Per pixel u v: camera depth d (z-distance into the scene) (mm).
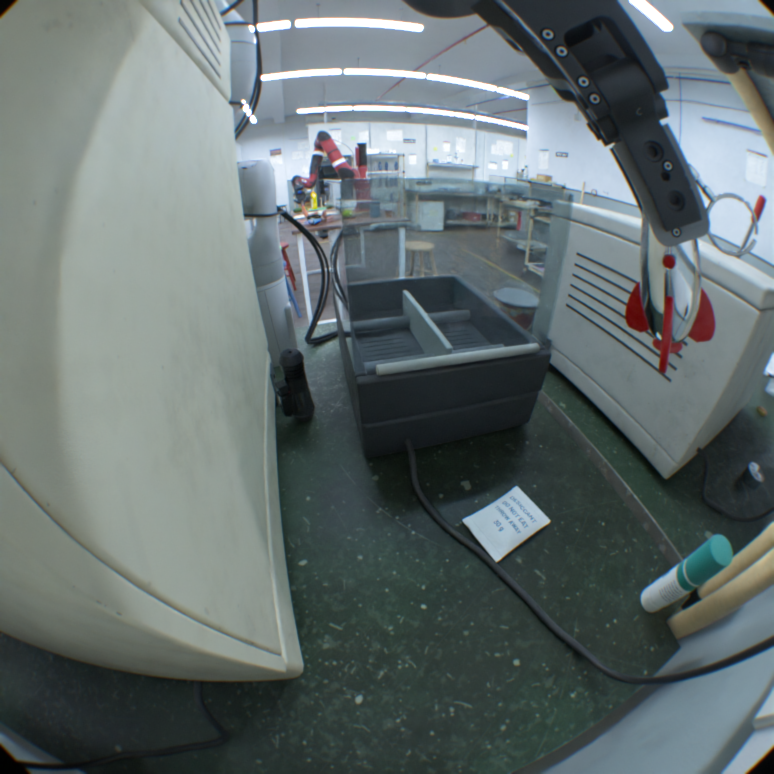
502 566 251
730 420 335
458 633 204
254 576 152
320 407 437
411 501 316
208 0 89
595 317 371
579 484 316
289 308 490
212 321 184
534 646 184
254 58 247
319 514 304
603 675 145
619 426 356
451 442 381
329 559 264
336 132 4396
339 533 287
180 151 121
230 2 1021
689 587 141
